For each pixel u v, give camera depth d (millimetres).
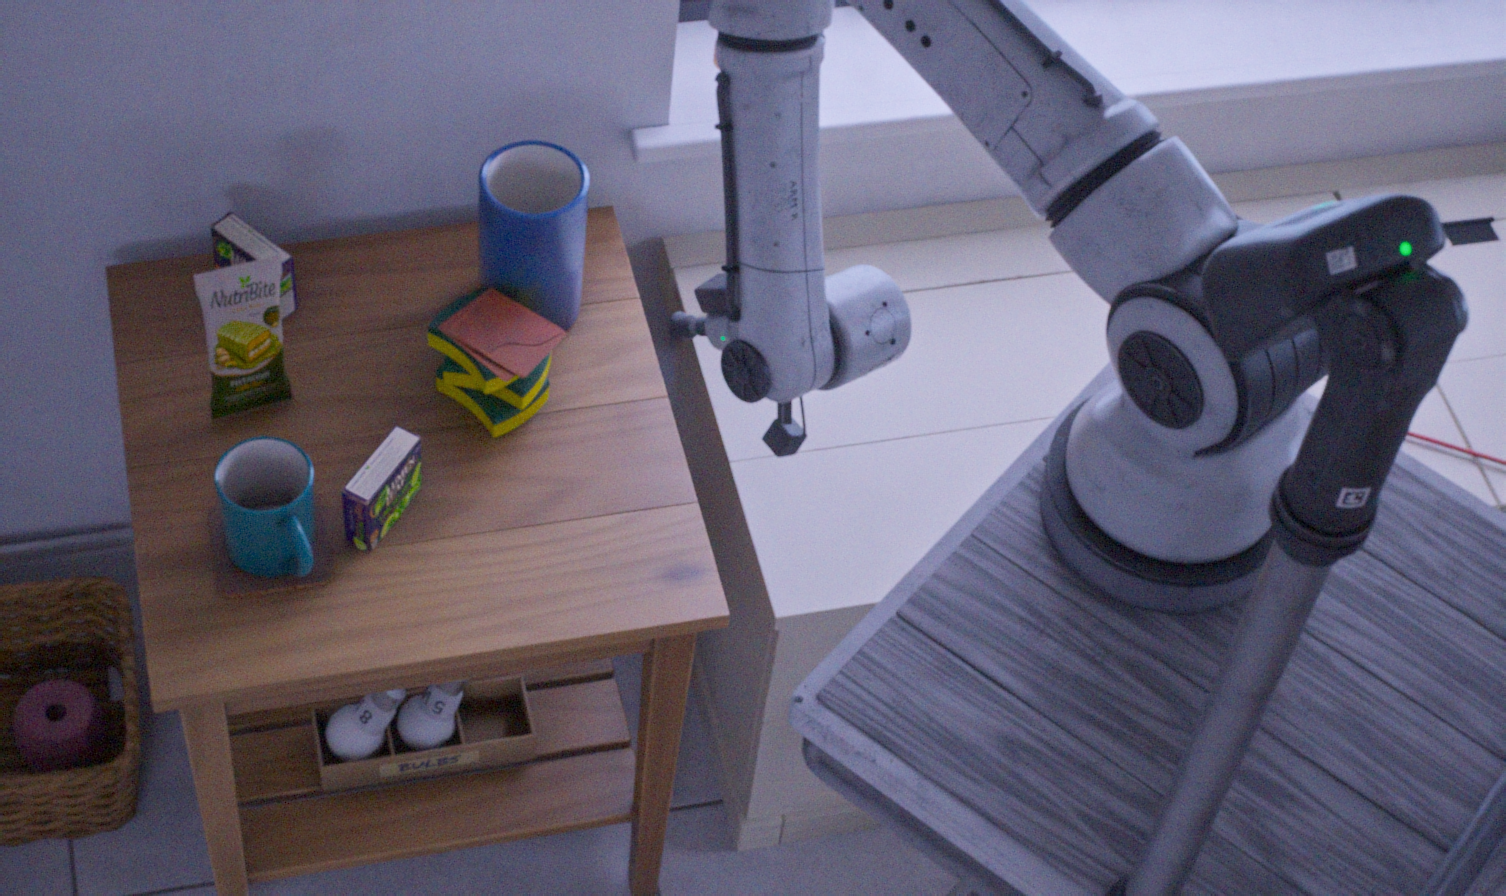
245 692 2067
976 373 2469
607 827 2634
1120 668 1633
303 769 2463
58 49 2169
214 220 2381
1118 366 1565
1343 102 2644
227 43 2212
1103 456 1608
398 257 2379
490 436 2251
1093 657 1637
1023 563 1681
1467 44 2611
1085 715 1607
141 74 2216
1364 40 2599
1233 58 2561
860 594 2287
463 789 2465
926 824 1586
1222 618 1666
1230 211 1556
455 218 2460
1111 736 1598
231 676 2066
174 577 2124
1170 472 1582
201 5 2171
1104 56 2545
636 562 2177
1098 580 1663
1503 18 2645
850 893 2609
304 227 2418
